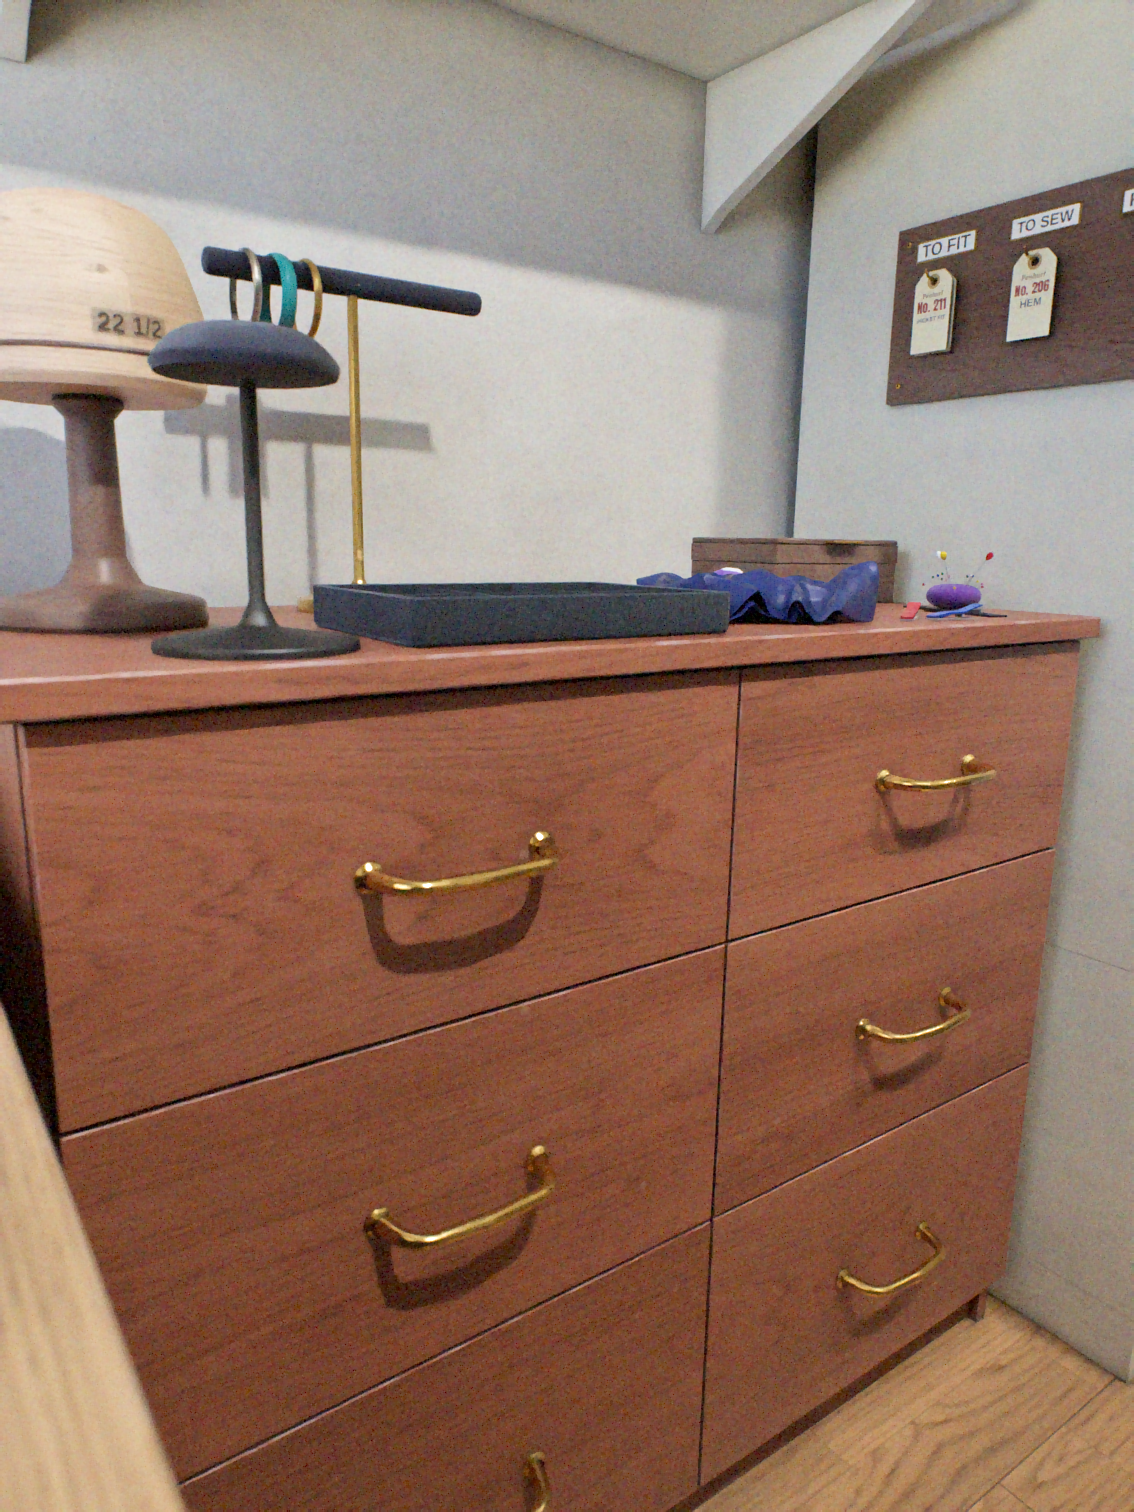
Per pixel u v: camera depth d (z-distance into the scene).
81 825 0.528
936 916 1.002
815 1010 0.916
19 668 0.524
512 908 0.699
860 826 0.906
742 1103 0.879
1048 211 1.077
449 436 1.130
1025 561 1.154
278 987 0.608
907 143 1.219
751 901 0.840
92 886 0.537
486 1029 0.704
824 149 1.317
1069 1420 1.108
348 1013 0.639
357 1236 0.673
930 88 1.188
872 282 1.279
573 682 0.695
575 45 1.135
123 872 0.544
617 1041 0.779
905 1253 1.081
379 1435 0.713
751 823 0.823
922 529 1.258
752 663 0.775
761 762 0.817
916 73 1.200
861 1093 0.981
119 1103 0.565
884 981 0.970
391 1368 0.709
